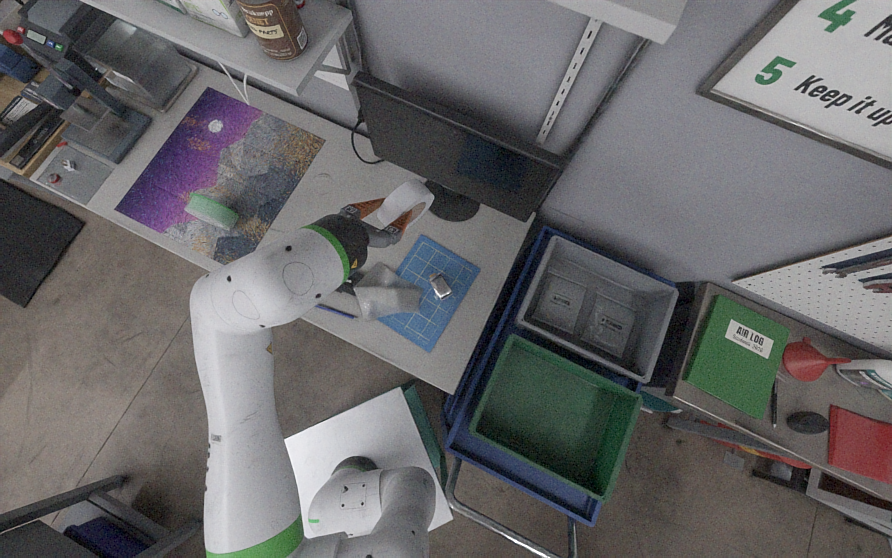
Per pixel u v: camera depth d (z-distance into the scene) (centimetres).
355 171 119.8
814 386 104.6
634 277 104.6
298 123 123.9
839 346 107.5
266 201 116.8
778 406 103.2
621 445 92.0
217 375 49.4
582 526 175.1
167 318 197.3
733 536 174.7
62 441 182.1
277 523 48.6
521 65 73.0
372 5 76.3
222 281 46.2
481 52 74.5
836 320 98.2
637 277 103.7
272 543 47.7
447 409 168.5
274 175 119.0
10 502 175.4
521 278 110.5
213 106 125.1
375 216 116.0
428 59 82.8
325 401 187.8
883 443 99.6
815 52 49.3
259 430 50.7
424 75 88.0
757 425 102.0
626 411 96.6
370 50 88.7
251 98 126.1
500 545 172.9
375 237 60.5
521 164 79.6
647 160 80.3
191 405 186.7
